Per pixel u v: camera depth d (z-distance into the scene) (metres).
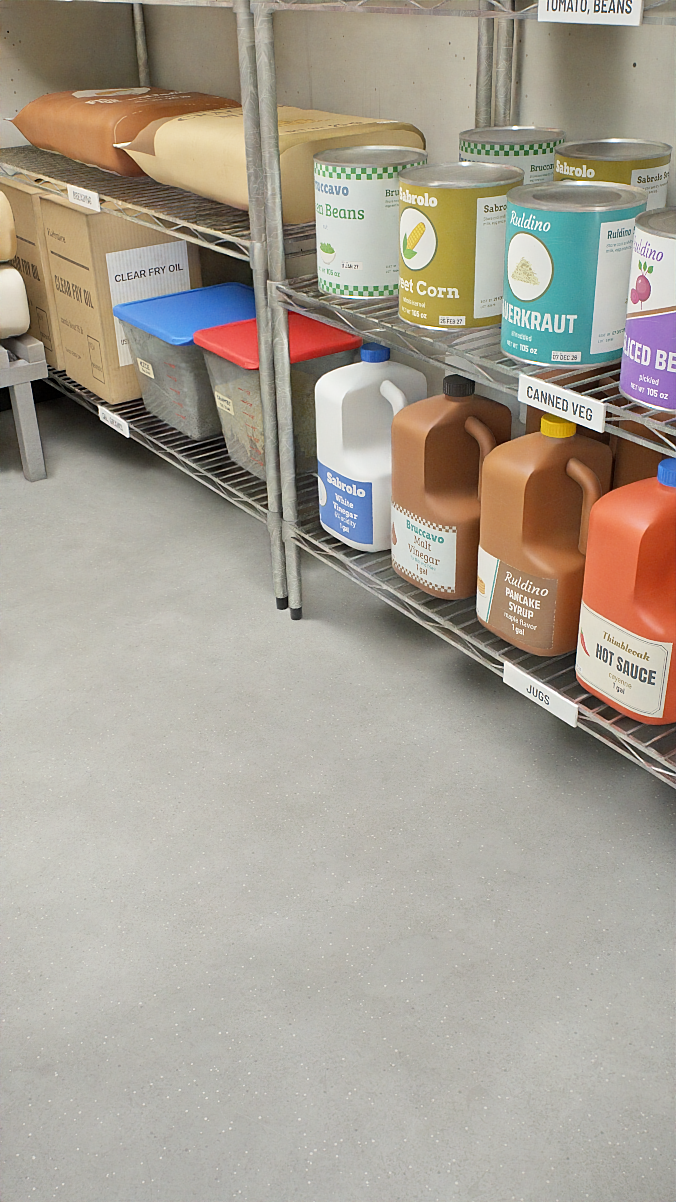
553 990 1.264
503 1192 1.063
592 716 1.392
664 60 1.569
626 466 1.596
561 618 1.464
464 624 1.578
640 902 1.375
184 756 1.648
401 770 1.606
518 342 1.324
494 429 1.598
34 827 1.524
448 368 1.410
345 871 1.435
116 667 1.858
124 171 2.167
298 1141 1.114
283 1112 1.142
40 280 2.493
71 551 2.221
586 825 1.496
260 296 1.724
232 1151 1.107
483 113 1.829
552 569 1.429
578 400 1.236
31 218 2.423
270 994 1.271
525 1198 1.057
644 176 1.502
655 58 1.580
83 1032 1.233
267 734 1.688
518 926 1.347
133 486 2.480
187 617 1.989
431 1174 1.080
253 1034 1.225
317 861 1.452
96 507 2.392
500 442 1.616
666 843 1.462
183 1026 1.236
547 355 1.306
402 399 1.676
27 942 1.348
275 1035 1.223
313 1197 1.064
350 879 1.423
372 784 1.581
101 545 2.239
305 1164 1.093
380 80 2.062
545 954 1.309
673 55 1.555
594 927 1.342
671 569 1.312
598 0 1.054
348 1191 1.068
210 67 2.508
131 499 2.422
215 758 1.642
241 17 1.536
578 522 1.478
